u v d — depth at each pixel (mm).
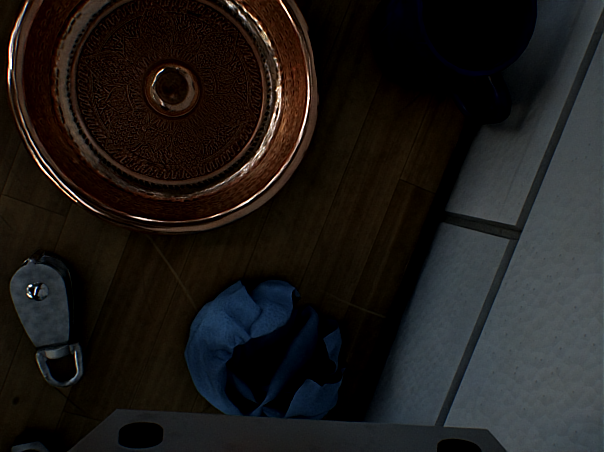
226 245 445
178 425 91
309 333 455
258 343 454
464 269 432
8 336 418
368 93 455
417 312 475
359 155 460
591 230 324
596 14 391
